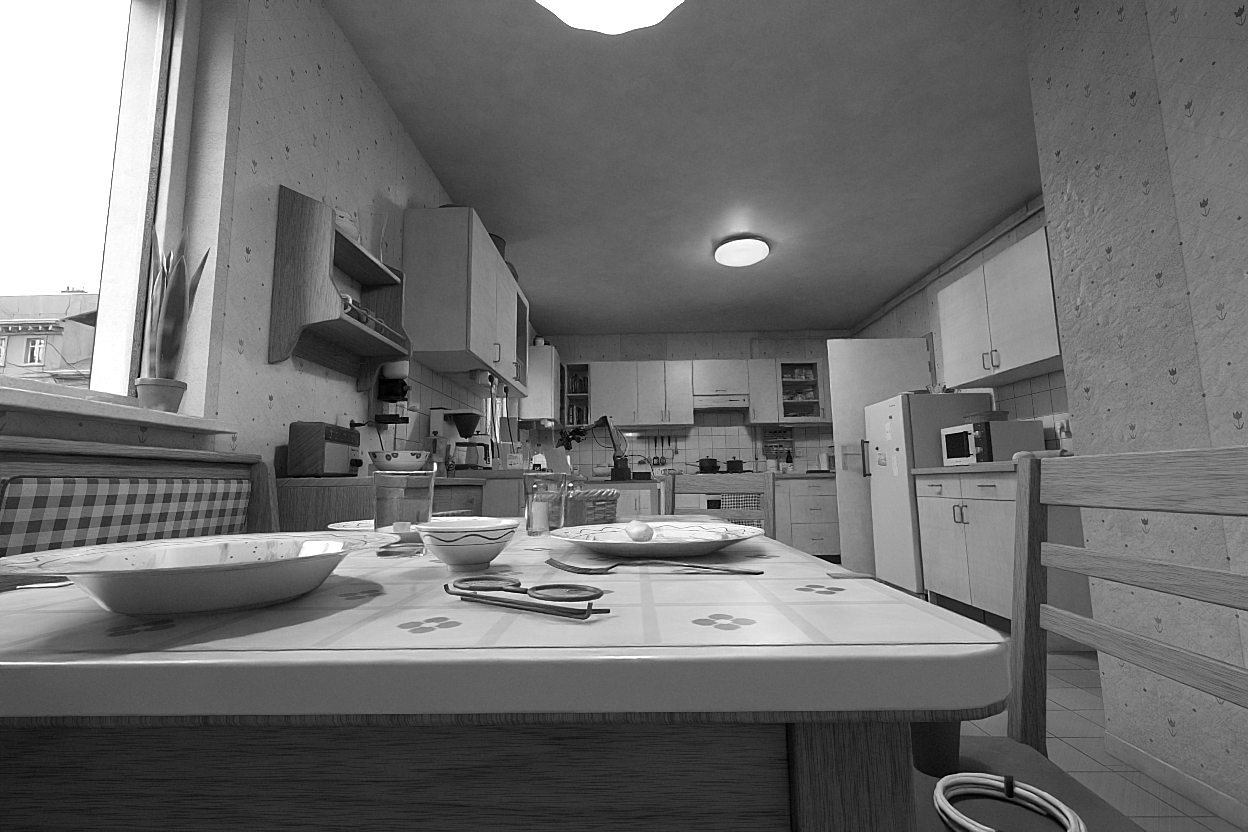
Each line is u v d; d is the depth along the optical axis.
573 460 5.952
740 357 6.064
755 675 0.246
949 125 2.593
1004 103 2.446
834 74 2.255
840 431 4.376
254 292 1.510
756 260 3.942
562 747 0.311
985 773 0.685
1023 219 3.338
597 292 4.782
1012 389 3.495
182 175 1.386
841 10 1.948
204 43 1.451
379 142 2.287
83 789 0.314
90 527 1.009
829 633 0.281
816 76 2.265
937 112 2.499
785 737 0.309
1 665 0.255
